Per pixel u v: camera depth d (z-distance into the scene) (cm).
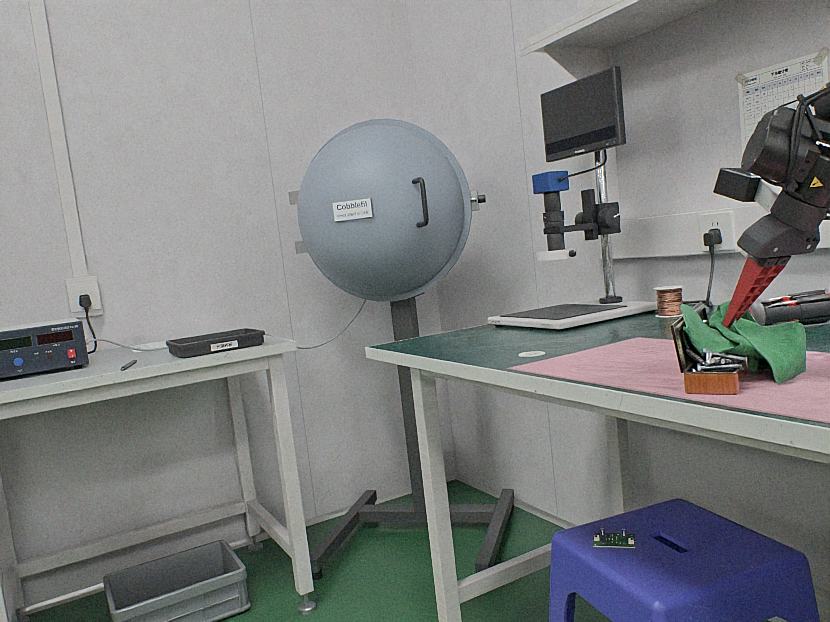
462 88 235.0
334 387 249.3
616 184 179.9
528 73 204.6
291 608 187.5
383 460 260.6
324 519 247.8
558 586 113.7
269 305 235.9
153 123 215.0
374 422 258.1
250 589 201.1
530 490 235.1
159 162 216.3
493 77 219.4
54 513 204.9
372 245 187.1
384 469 260.9
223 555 208.1
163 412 219.6
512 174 218.3
